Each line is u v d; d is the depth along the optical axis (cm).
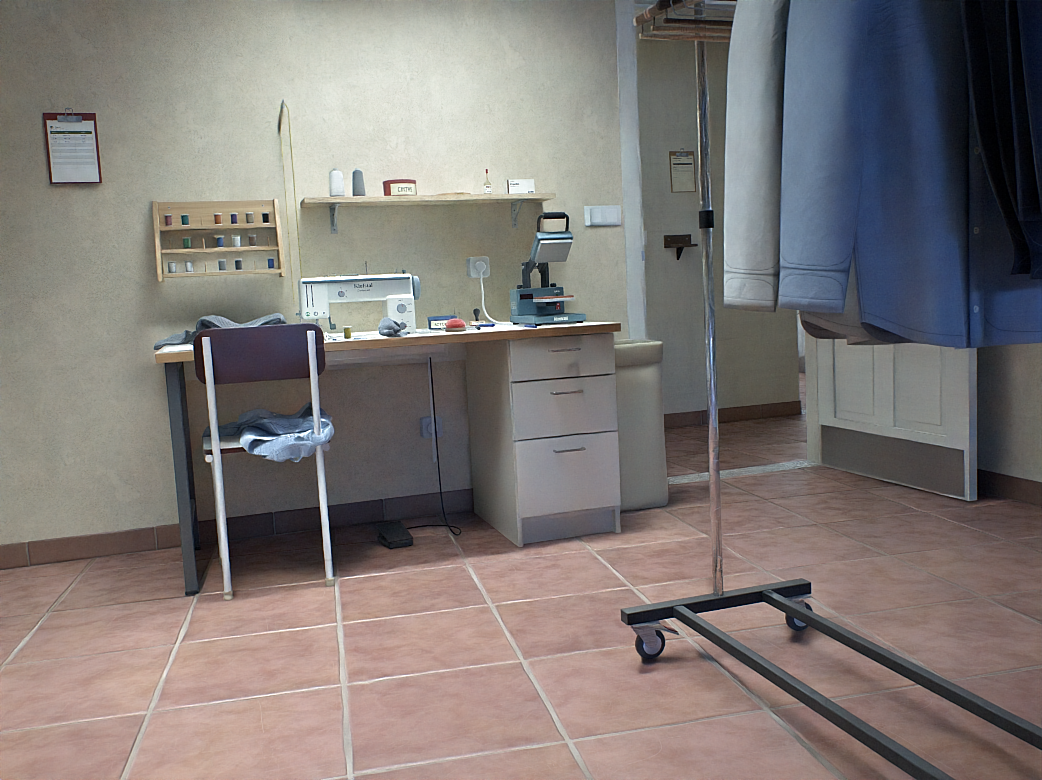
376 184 360.5
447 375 375.6
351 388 363.9
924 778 142.9
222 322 330.2
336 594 283.6
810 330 159.3
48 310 328.2
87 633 259.9
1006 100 122.6
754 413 588.4
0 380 325.3
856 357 404.3
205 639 250.6
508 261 379.7
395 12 357.4
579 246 388.9
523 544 327.4
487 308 378.6
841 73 127.8
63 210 327.1
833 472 419.3
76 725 202.2
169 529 346.1
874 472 398.8
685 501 378.8
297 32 346.8
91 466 336.7
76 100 325.6
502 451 333.5
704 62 212.6
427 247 368.8
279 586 293.8
